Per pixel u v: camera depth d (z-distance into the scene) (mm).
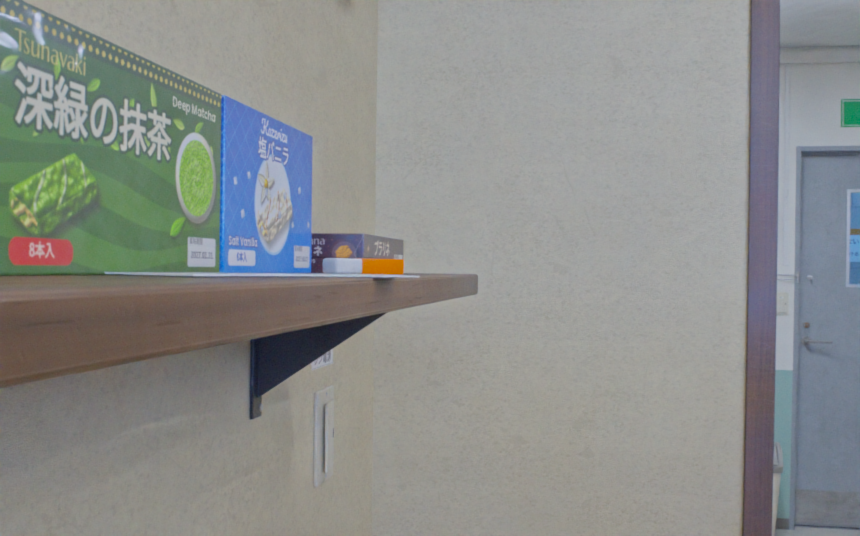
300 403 1037
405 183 1369
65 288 207
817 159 4636
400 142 1370
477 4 1347
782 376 4593
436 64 1359
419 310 1365
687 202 1289
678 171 1292
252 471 893
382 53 1375
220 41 804
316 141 1085
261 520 918
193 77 751
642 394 1302
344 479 1224
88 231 410
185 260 508
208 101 535
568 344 1323
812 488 4645
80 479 590
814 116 4559
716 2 1281
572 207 1321
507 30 1338
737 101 1276
